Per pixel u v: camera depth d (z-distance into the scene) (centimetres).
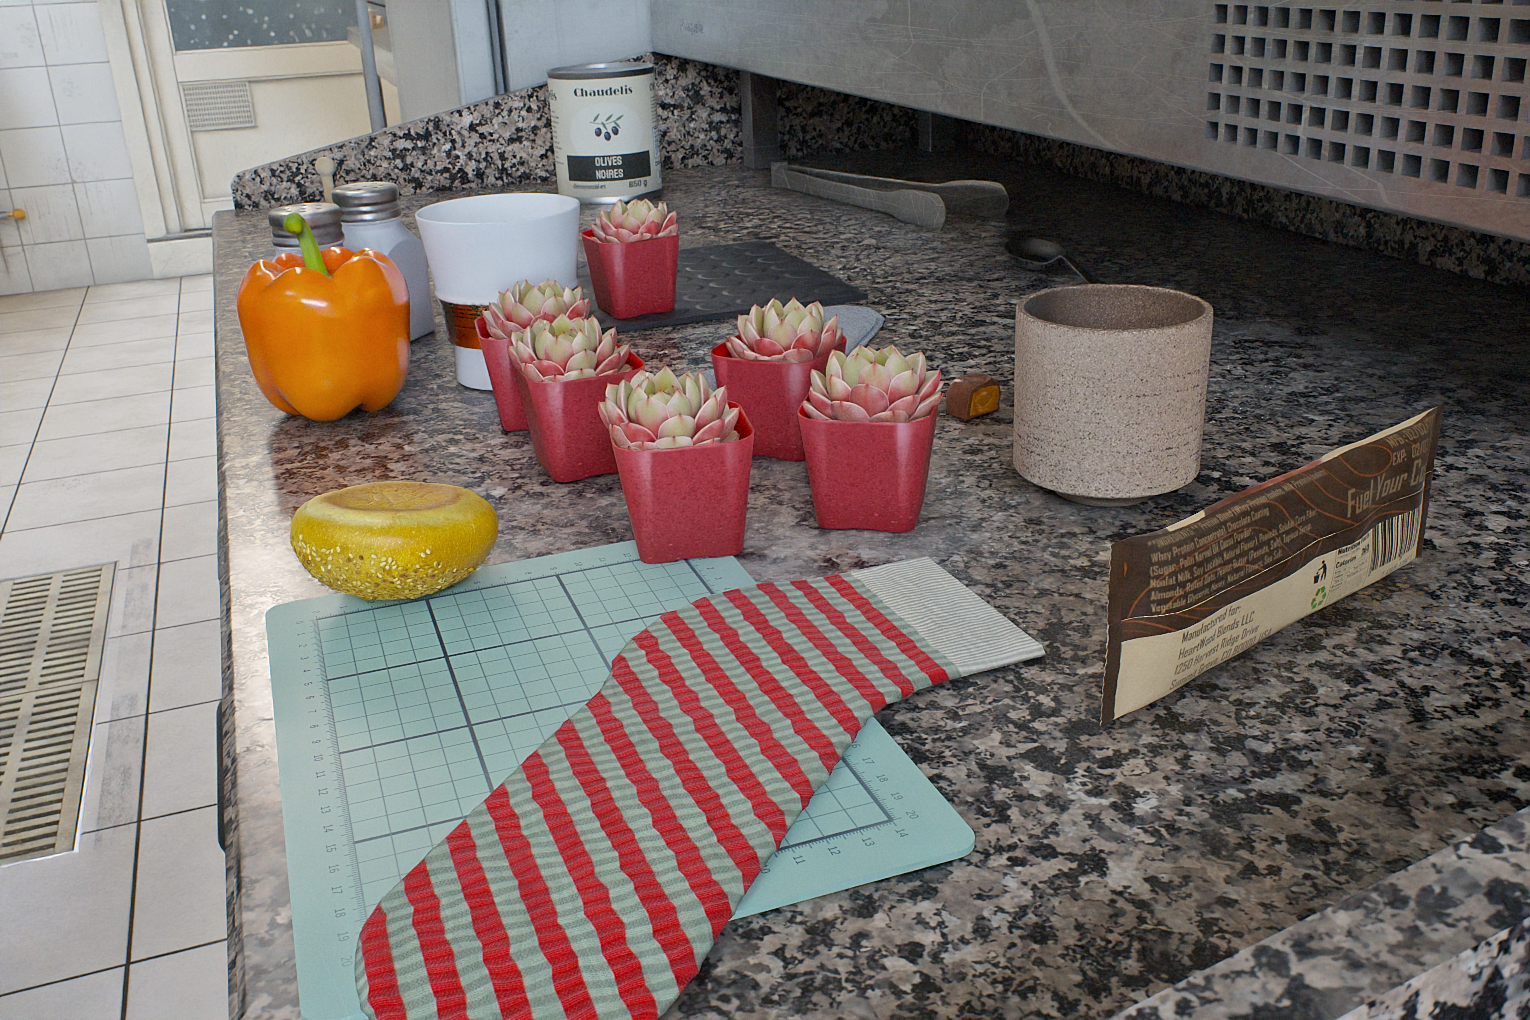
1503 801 39.2
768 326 64.8
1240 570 44.3
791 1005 32.9
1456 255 94.3
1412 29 52.2
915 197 116.4
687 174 146.6
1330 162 57.3
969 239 111.1
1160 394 56.0
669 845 37.6
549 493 63.8
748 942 35.0
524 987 32.9
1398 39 52.9
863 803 39.8
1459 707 43.8
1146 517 58.6
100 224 485.1
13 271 480.6
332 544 49.8
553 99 130.9
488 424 73.3
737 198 132.3
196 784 193.2
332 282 71.1
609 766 41.3
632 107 129.8
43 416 351.9
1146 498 60.0
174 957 160.1
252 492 65.4
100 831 183.7
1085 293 62.1
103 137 476.4
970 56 83.5
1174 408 56.6
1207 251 103.9
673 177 145.1
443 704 45.9
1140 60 68.0
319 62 493.8
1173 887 36.3
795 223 120.0
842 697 44.4
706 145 150.6
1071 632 49.4
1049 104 76.3
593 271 91.3
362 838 39.2
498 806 39.6
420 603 53.0
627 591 53.3
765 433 66.0
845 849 37.9
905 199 117.6
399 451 69.9
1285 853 37.4
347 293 71.0
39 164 472.4
